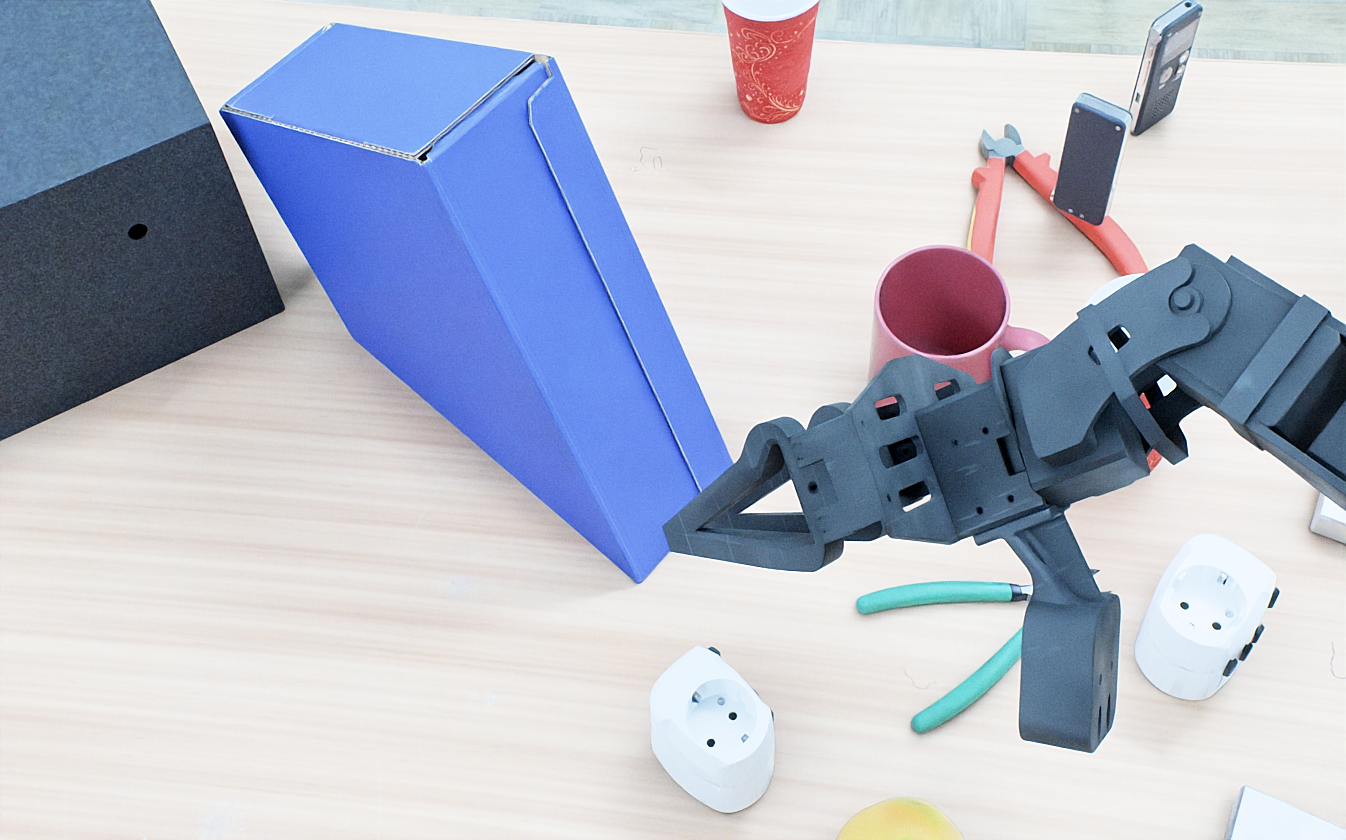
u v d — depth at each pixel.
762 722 0.852
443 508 1.005
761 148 1.148
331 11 1.250
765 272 1.088
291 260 1.120
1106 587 0.947
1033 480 0.547
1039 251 1.082
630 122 1.170
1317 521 0.947
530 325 0.869
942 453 0.573
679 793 0.896
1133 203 1.098
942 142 1.139
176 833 0.905
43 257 0.967
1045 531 0.571
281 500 1.016
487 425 0.987
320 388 1.060
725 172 1.138
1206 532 0.962
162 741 0.934
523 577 0.975
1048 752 0.896
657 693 0.864
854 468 0.524
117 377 1.064
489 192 0.833
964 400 0.567
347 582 0.981
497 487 1.011
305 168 0.936
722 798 0.872
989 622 0.939
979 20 2.302
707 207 1.122
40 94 0.975
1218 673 0.881
